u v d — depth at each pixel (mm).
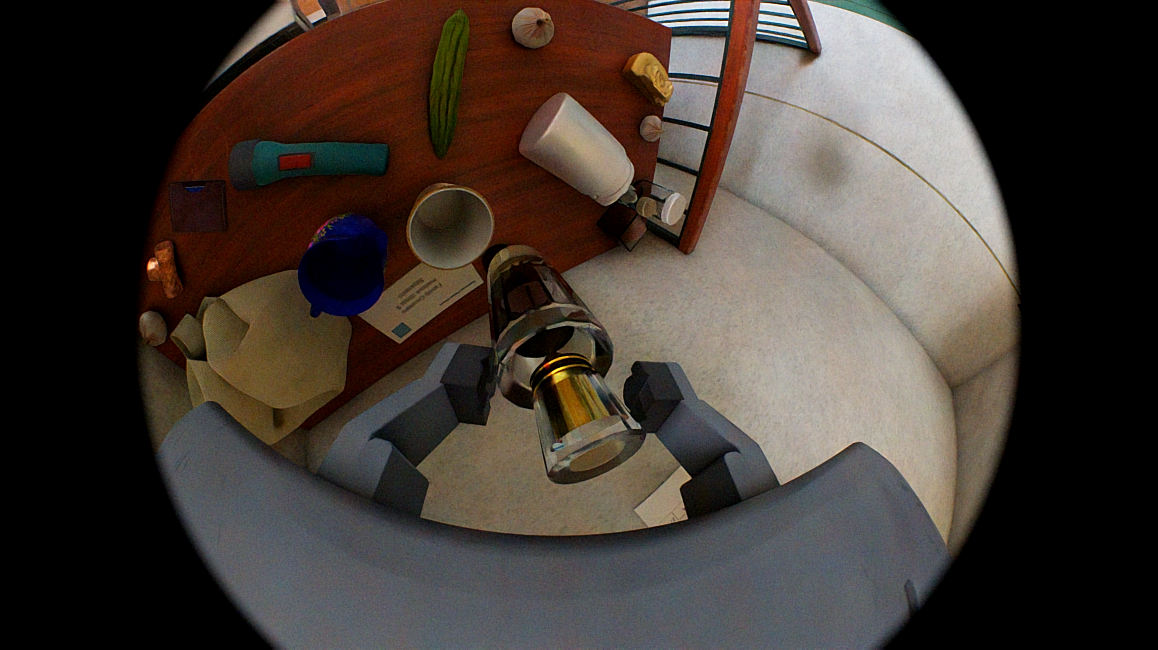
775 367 367
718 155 341
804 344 391
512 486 280
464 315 434
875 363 327
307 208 138
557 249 474
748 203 867
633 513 252
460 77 142
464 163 244
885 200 313
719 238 642
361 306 187
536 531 241
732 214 766
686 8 372
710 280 519
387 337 338
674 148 1046
